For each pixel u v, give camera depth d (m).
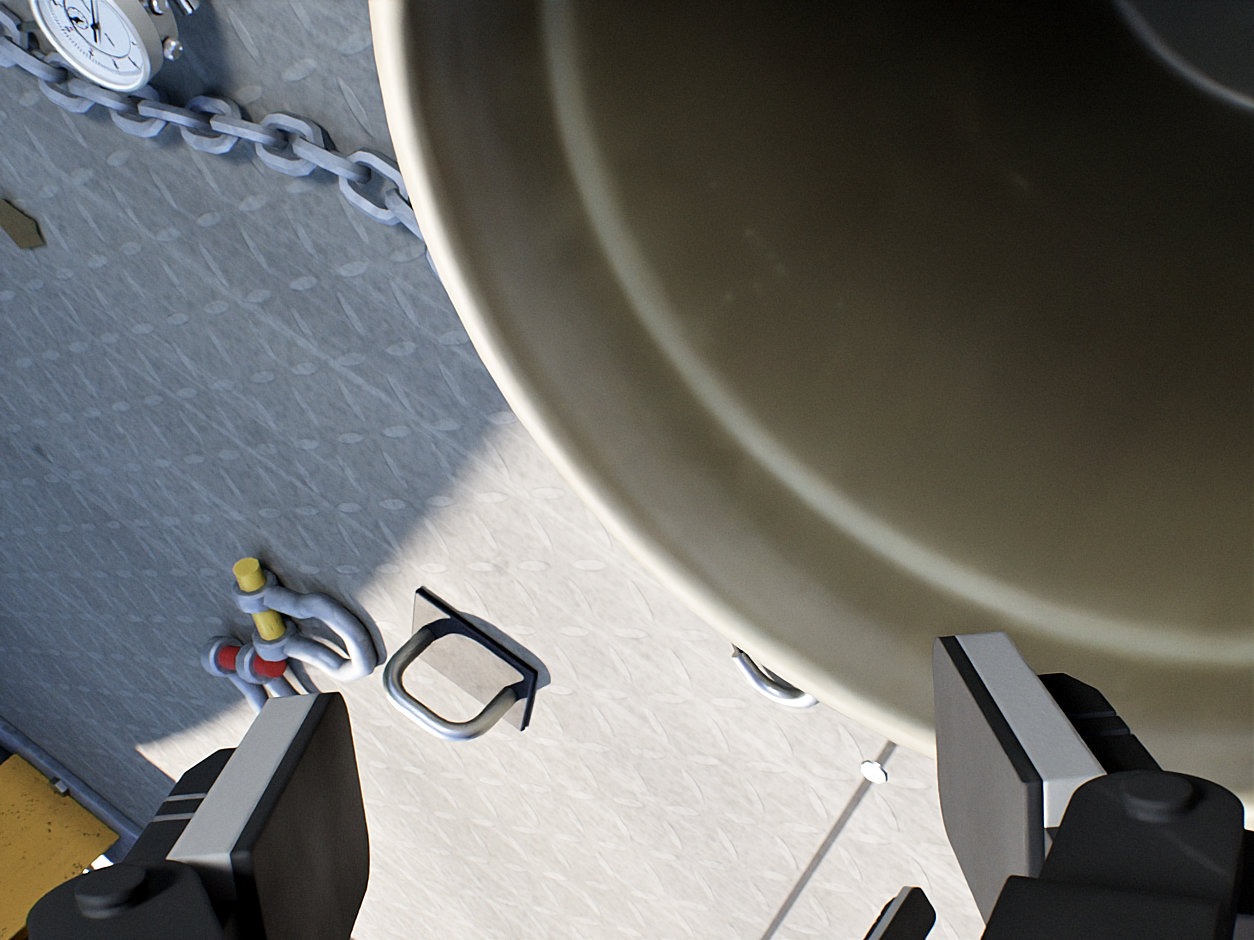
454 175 0.301
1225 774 0.281
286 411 0.833
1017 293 0.376
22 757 1.643
